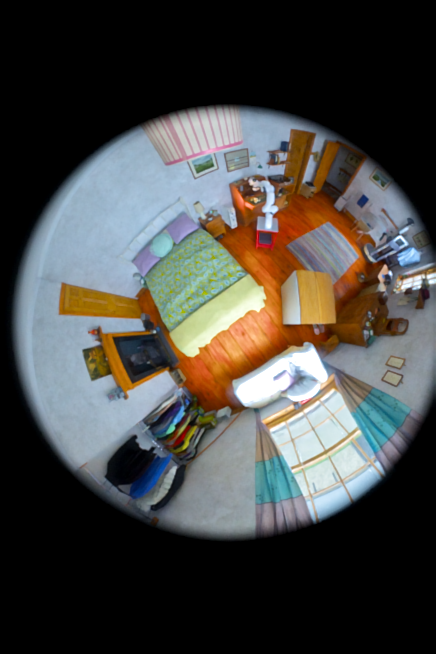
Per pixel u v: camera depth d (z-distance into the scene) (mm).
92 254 906
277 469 501
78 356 733
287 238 2089
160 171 592
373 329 977
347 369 1113
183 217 1448
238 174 1123
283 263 2110
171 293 1663
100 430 484
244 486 469
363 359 964
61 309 615
